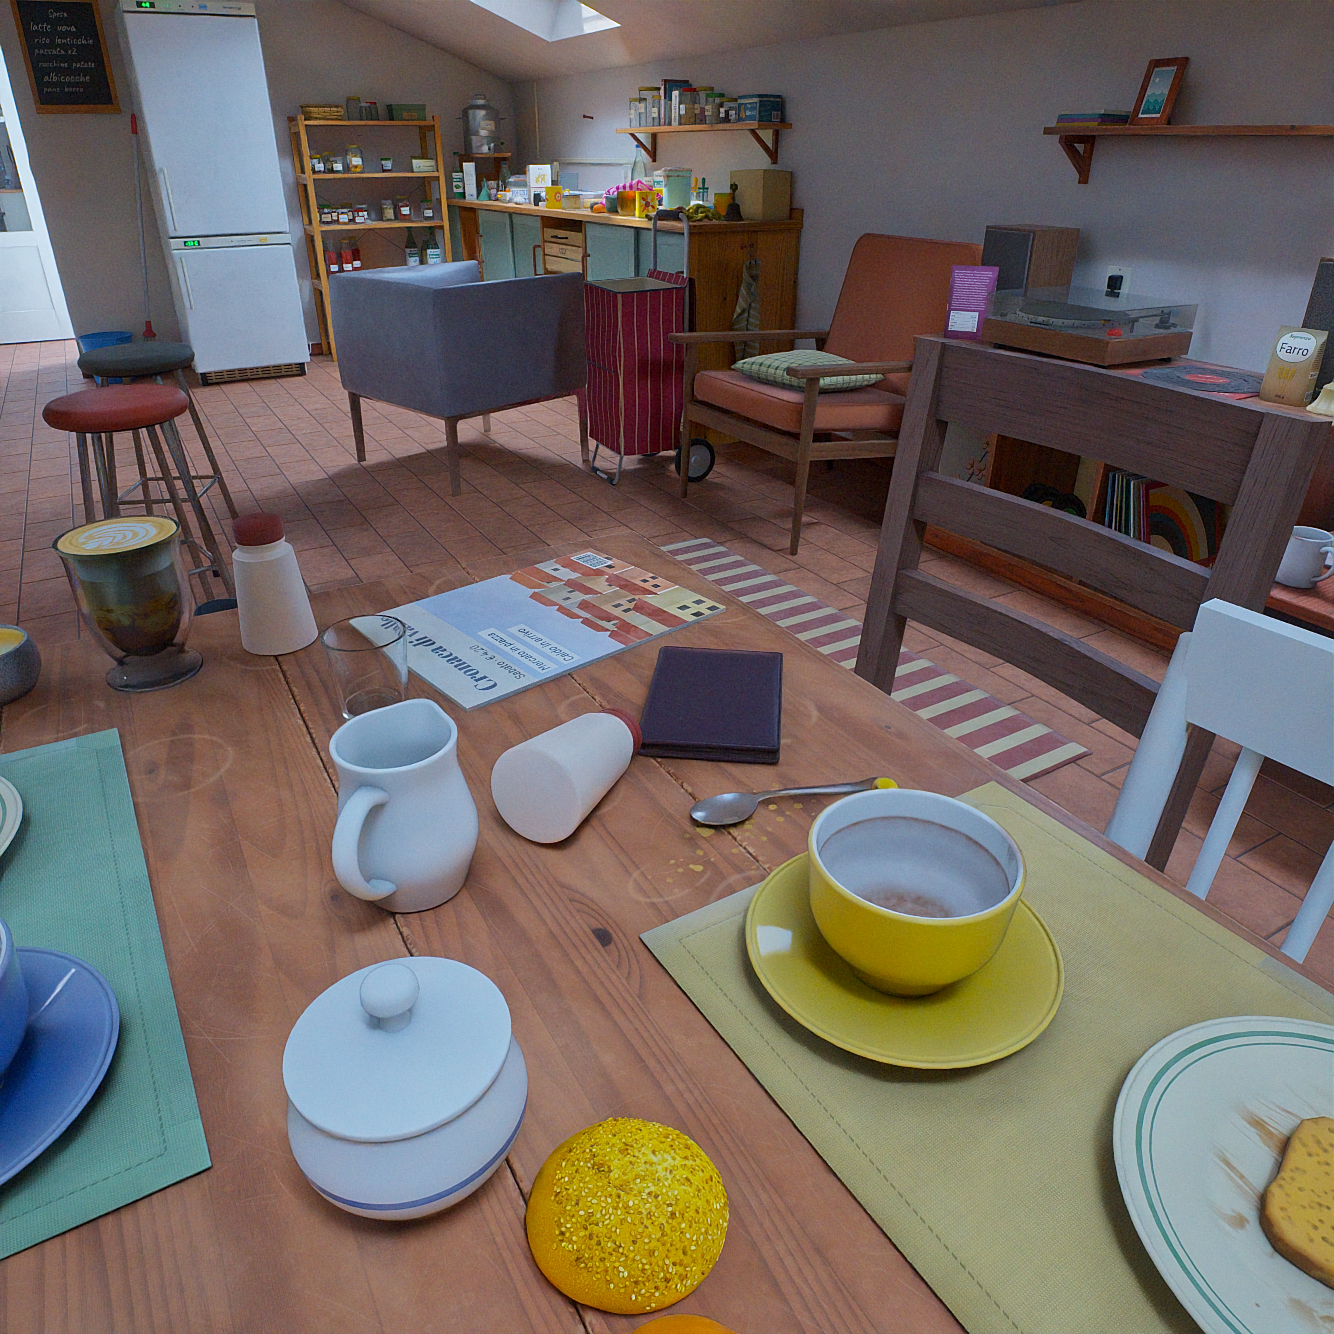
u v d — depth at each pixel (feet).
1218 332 8.342
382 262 19.611
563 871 1.823
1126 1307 1.108
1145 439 2.689
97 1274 1.151
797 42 12.021
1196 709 1.957
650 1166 1.161
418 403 11.255
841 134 11.753
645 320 10.934
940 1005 1.479
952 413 3.235
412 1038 1.154
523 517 10.896
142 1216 1.218
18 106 15.705
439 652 2.589
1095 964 1.593
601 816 1.974
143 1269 1.158
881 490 11.792
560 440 13.799
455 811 1.663
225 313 16.613
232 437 14.004
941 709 7.127
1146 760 2.050
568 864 1.841
